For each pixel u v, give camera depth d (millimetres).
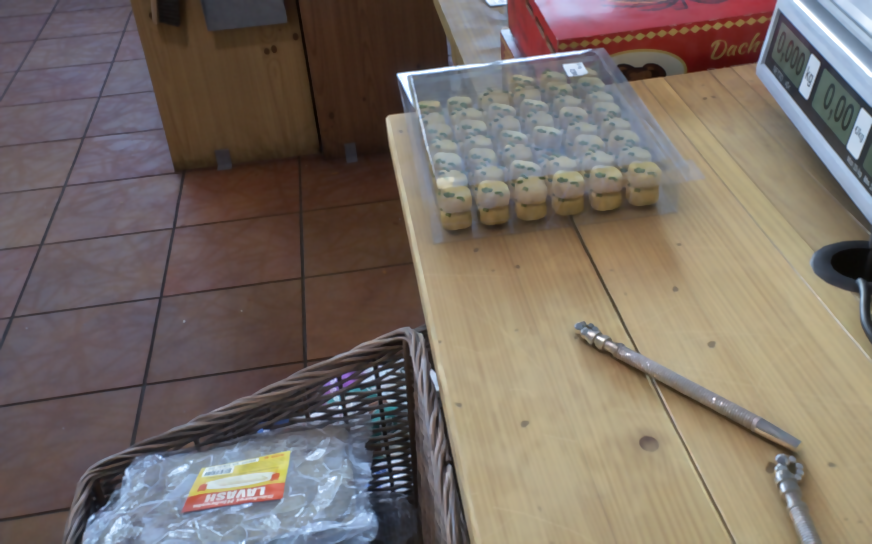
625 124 776
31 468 1943
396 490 1429
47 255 2620
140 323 2323
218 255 2550
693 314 609
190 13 2748
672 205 720
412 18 2771
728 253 662
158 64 2809
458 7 1562
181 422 2015
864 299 588
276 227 2647
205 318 2317
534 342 599
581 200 710
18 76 3724
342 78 2835
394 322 2240
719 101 858
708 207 713
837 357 565
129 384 2134
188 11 2745
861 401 534
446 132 791
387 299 2320
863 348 570
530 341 600
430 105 869
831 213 692
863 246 653
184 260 2543
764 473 497
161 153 3088
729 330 593
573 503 489
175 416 2032
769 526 469
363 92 2863
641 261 663
